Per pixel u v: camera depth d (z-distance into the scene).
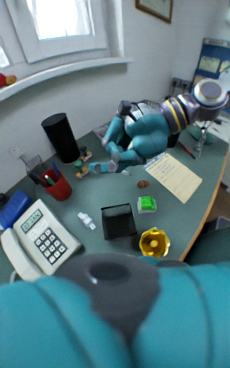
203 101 0.167
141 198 0.314
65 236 0.286
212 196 0.343
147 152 0.248
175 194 0.364
